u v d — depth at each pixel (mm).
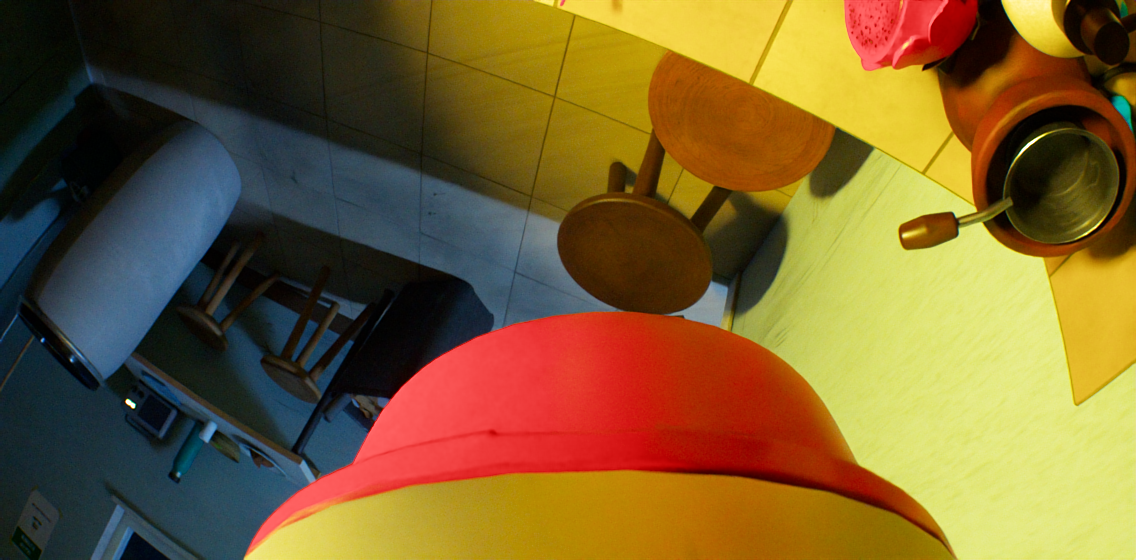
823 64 364
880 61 269
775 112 826
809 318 939
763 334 1160
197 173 1745
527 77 1310
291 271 2367
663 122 904
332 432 2189
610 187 1337
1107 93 272
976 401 430
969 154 363
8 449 1648
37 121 1557
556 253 1731
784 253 1223
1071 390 312
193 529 1804
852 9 297
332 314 2372
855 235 862
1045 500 297
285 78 1534
